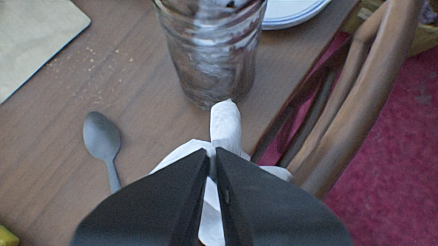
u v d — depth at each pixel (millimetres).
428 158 1184
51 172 445
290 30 477
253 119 451
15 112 464
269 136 782
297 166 426
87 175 442
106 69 474
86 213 432
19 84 471
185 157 125
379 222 1143
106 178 441
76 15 490
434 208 1147
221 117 181
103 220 76
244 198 89
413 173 1174
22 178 444
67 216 432
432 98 1229
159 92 464
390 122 1216
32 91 470
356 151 332
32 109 465
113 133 447
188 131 450
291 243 71
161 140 449
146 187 95
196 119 454
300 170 331
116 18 490
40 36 484
